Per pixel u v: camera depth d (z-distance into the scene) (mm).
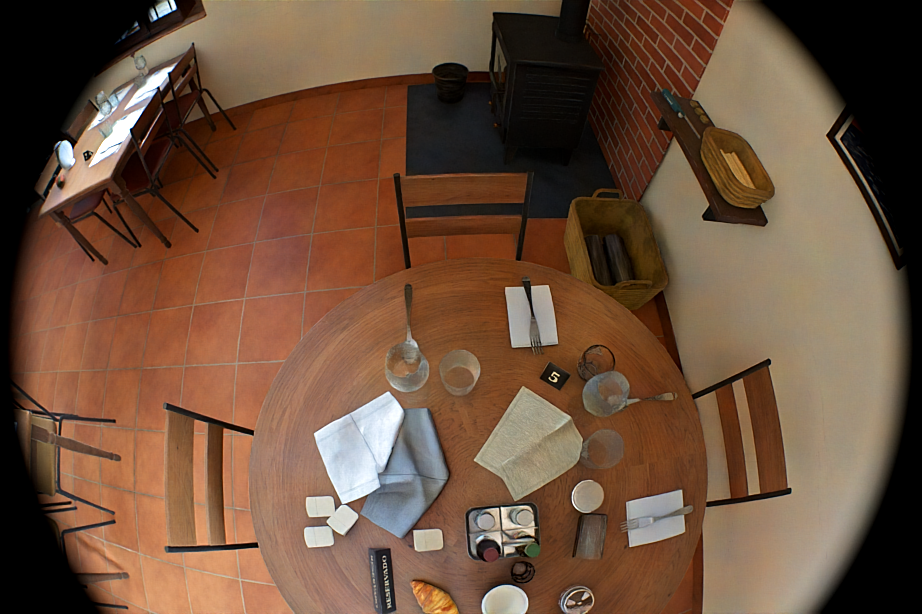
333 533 795
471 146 2172
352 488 831
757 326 1101
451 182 1027
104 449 1505
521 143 1936
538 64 1438
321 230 1960
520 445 873
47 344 1705
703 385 1462
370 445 861
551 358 945
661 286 1570
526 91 1606
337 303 1816
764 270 1035
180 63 1447
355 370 929
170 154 2264
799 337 889
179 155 2248
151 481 1476
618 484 840
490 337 962
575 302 997
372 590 750
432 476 837
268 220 1990
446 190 1048
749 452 1131
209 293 1834
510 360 942
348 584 753
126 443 1531
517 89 1600
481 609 740
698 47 1023
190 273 1878
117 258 1933
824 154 646
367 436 870
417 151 2153
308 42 1953
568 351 952
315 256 1905
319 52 2050
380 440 862
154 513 1419
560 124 1808
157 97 1346
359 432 871
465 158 2134
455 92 2233
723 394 992
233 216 2009
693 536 786
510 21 1579
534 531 802
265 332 1761
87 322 1769
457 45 2147
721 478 1293
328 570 763
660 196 1669
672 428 885
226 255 1914
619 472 850
